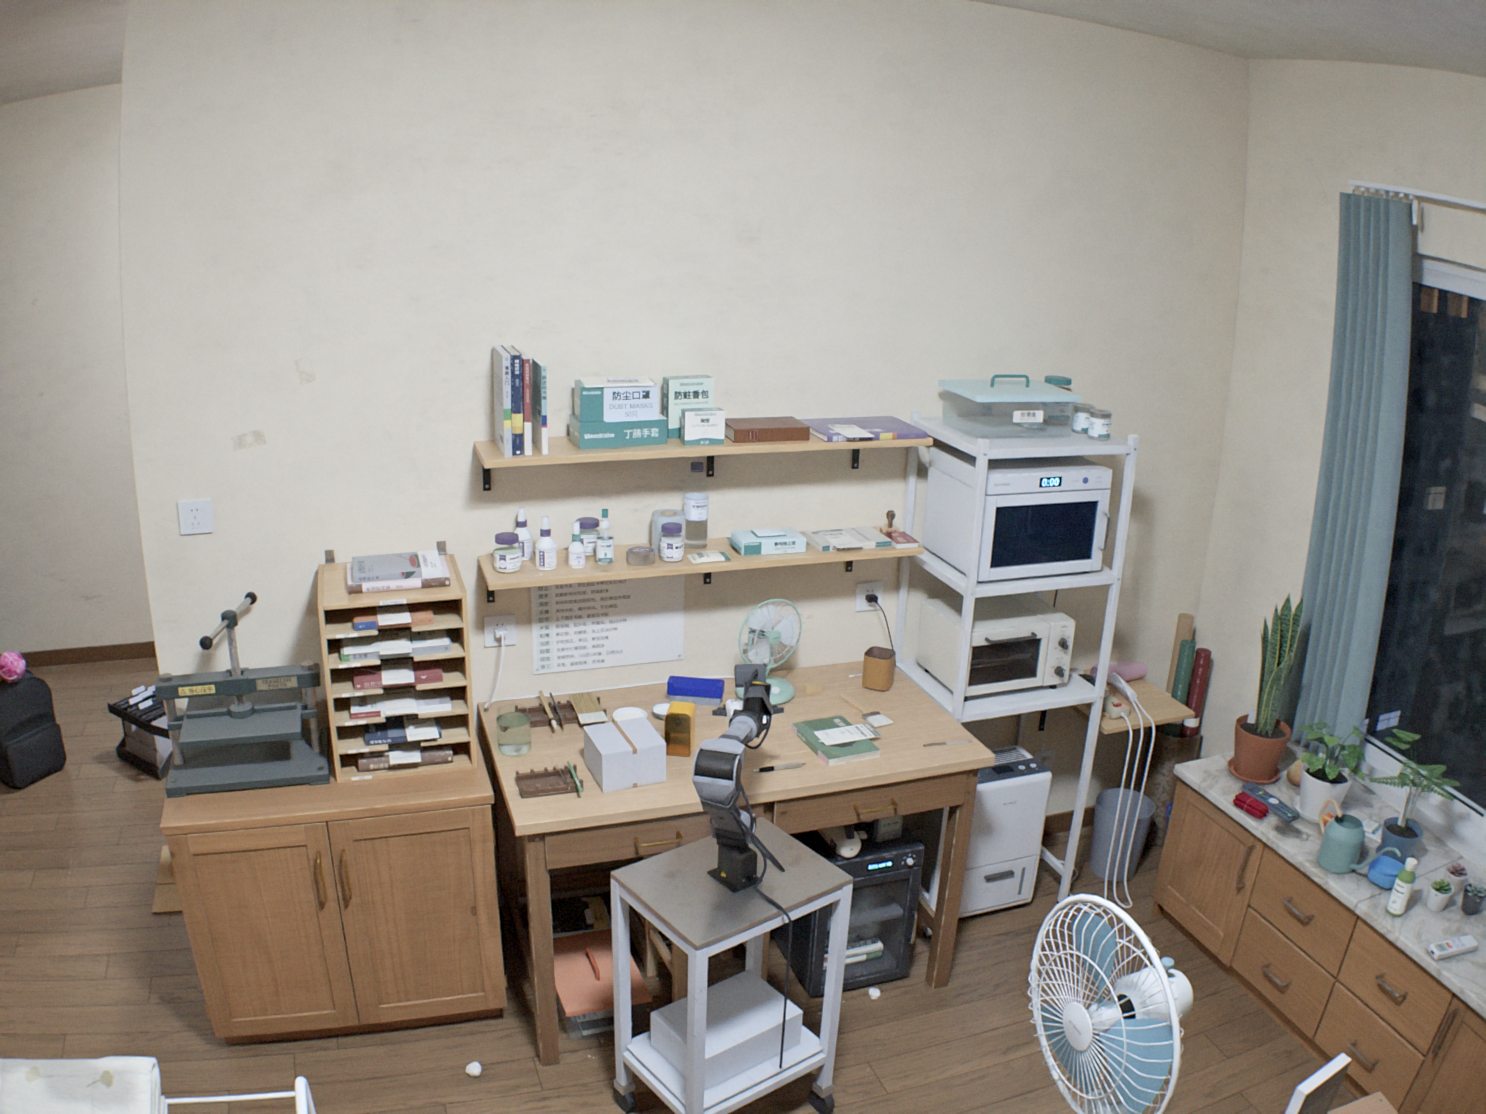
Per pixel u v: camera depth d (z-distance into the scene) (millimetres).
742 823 2175
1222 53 3168
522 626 3074
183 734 2584
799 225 2955
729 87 2778
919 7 2850
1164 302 3381
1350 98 2822
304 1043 2798
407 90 2543
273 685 2683
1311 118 3000
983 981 3160
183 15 2301
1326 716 3149
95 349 4584
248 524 2757
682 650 3239
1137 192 3231
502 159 2670
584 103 2684
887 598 3400
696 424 2847
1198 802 3182
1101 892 3573
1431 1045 2254
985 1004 3062
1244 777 3145
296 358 2669
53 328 4486
